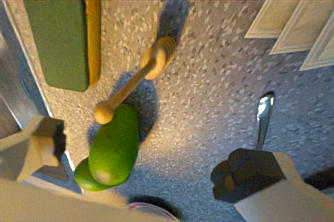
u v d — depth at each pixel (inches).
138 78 3.94
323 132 4.22
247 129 5.08
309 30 3.07
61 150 3.05
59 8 4.61
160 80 5.44
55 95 8.78
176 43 4.55
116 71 6.04
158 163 8.21
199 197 8.33
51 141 2.42
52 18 4.91
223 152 6.01
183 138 6.49
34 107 20.51
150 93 5.93
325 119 4.04
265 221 2.13
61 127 2.67
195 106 5.43
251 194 2.23
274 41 3.62
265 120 4.61
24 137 2.35
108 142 6.34
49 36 5.39
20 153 2.43
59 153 2.88
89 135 9.65
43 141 2.46
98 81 6.75
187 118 5.85
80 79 5.93
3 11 6.70
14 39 7.43
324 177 4.88
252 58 3.98
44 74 6.73
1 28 7.44
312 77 3.69
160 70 4.51
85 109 8.30
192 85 5.05
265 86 4.20
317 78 3.66
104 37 5.44
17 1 6.20
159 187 9.54
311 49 3.14
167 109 6.01
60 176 18.74
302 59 3.59
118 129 6.24
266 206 2.09
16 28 7.01
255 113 4.70
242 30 3.75
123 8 4.64
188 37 4.33
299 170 5.11
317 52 3.13
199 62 4.57
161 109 6.13
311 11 2.93
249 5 3.47
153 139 7.32
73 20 4.63
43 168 21.06
